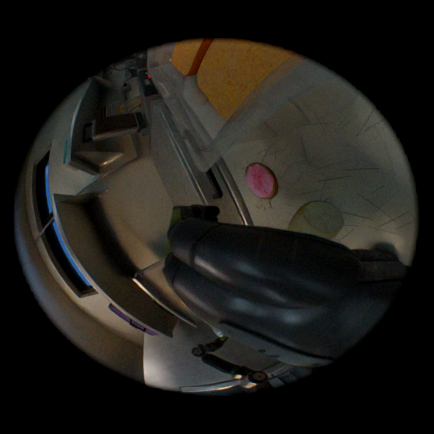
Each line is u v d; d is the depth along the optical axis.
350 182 0.061
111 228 0.559
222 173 0.264
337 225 0.070
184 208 0.076
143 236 0.630
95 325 0.367
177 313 0.487
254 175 0.179
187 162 0.241
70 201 0.303
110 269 0.458
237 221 0.288
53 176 0.296
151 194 0.626
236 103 0.059
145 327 0.371
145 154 0.582
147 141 0.570
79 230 0.346
